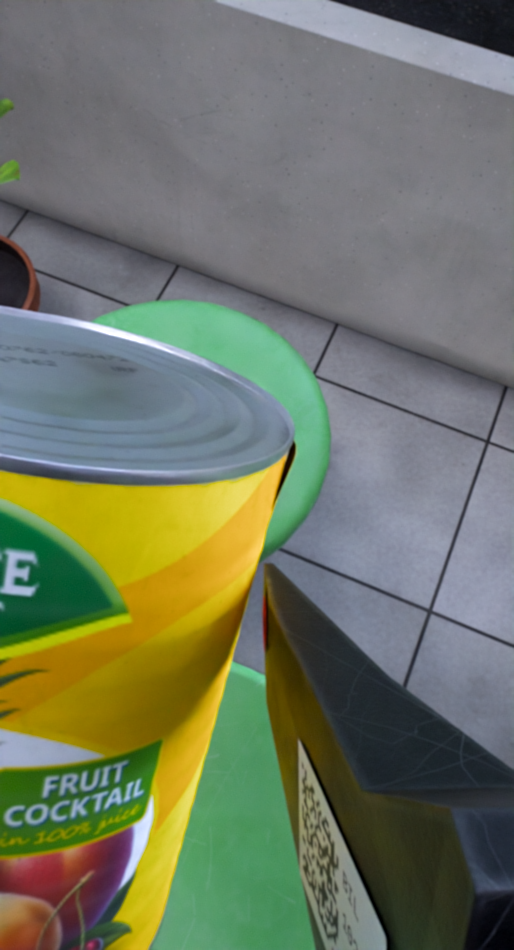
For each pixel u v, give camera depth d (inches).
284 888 11.96
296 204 44.60
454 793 2.63
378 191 41.41
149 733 4.38
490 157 36.97
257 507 4.34
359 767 2.99
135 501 3.62
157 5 37.25
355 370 51.05
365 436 49.02
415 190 40.38
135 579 3.82
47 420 3.97
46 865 4.36
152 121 43.65
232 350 30.29
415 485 47.72
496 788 2.84
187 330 30.59
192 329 30.62
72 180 50.80
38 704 3.89
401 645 43.55
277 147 41.64
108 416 4.22
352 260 46.64
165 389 4.98
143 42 39.38
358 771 2.97
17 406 4.01
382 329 50.96
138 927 5.31
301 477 28.06
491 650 43.62
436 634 43.89
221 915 11.78
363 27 35.41
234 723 12.95
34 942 4.57
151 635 4.04
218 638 4.58
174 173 46.46
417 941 2.40
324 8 35.87
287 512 27.45
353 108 37.72
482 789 2.80
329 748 3.29
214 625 4.45
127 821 4.59
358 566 45.40
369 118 37.83
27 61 43.60
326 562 45.43
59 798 4.19
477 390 50.75
